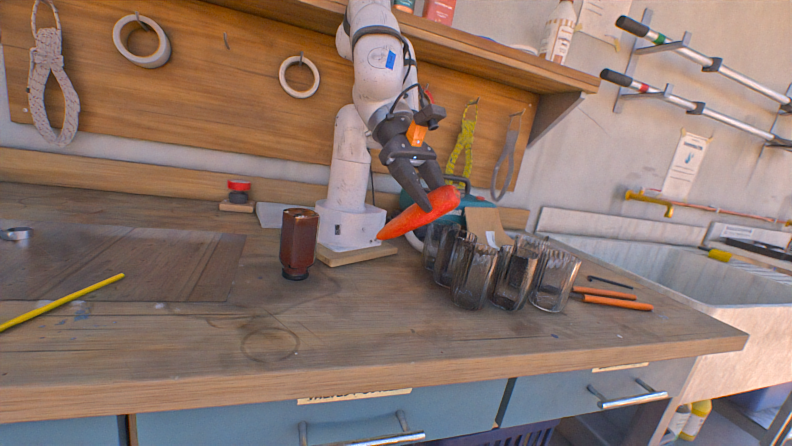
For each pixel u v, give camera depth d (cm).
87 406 27.6
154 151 81.8
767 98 148.5
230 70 80.0
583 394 55.8
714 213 162.3
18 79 68.4
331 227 64.1
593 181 130.2
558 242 116.5
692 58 114.3
